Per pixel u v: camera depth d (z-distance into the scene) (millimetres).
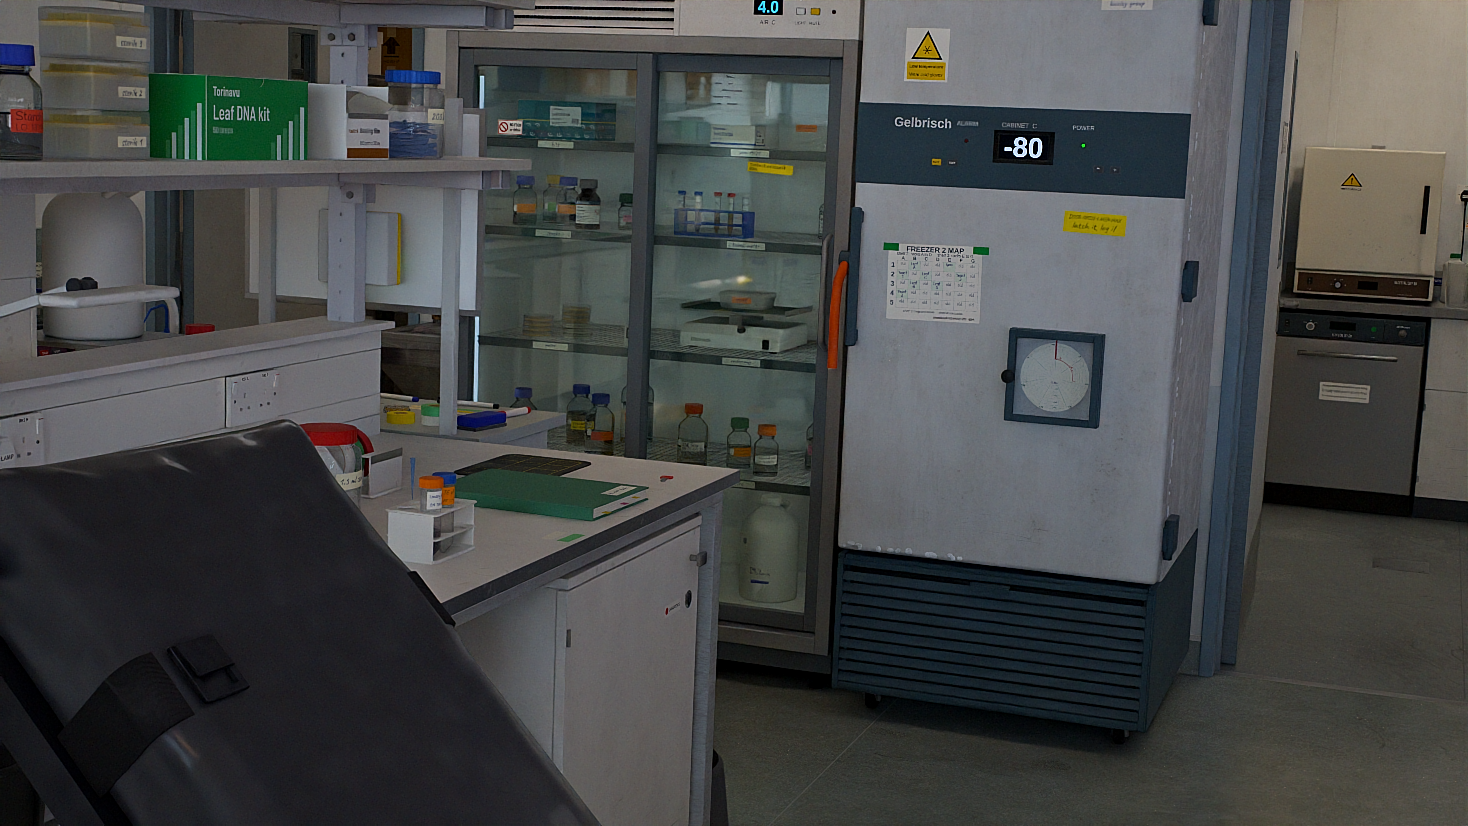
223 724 1211
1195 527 5465
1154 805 4498
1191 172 4643
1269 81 5478
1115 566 4750
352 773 1255
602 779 3211
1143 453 4690
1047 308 4727
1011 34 4672
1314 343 8157
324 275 3768
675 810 3555
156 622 1232
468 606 2579
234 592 1300
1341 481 8191
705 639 3587
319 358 3570
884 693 5011
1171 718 5185
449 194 3744
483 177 3538
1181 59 4541
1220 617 5638
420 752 1315
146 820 1199
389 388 9907
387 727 1309
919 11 4744
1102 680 4806
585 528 2997
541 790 1374
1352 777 4757
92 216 3313
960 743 4899
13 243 3179
